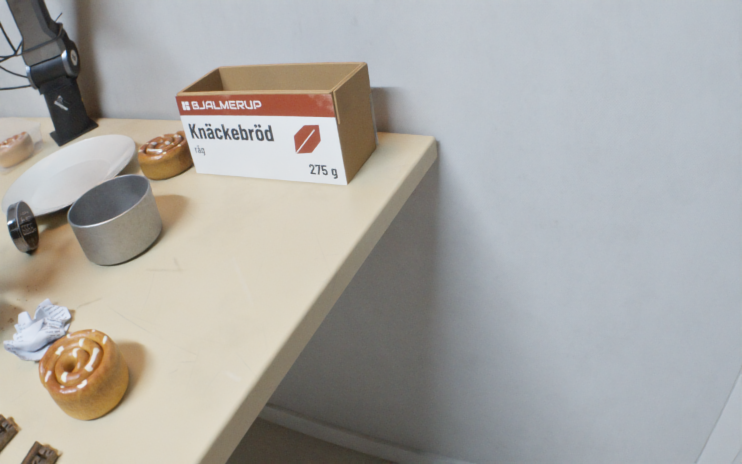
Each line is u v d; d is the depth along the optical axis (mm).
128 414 331
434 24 564
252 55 669
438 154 652
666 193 570
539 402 833
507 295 733
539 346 764
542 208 640
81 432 316
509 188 642
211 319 410
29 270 484
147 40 719
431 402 932
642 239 612
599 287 671
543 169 612
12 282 469
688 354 676
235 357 375
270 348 380
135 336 397
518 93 574
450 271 746
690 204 565
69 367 332
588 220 626
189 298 432
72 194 604
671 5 462
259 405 362
